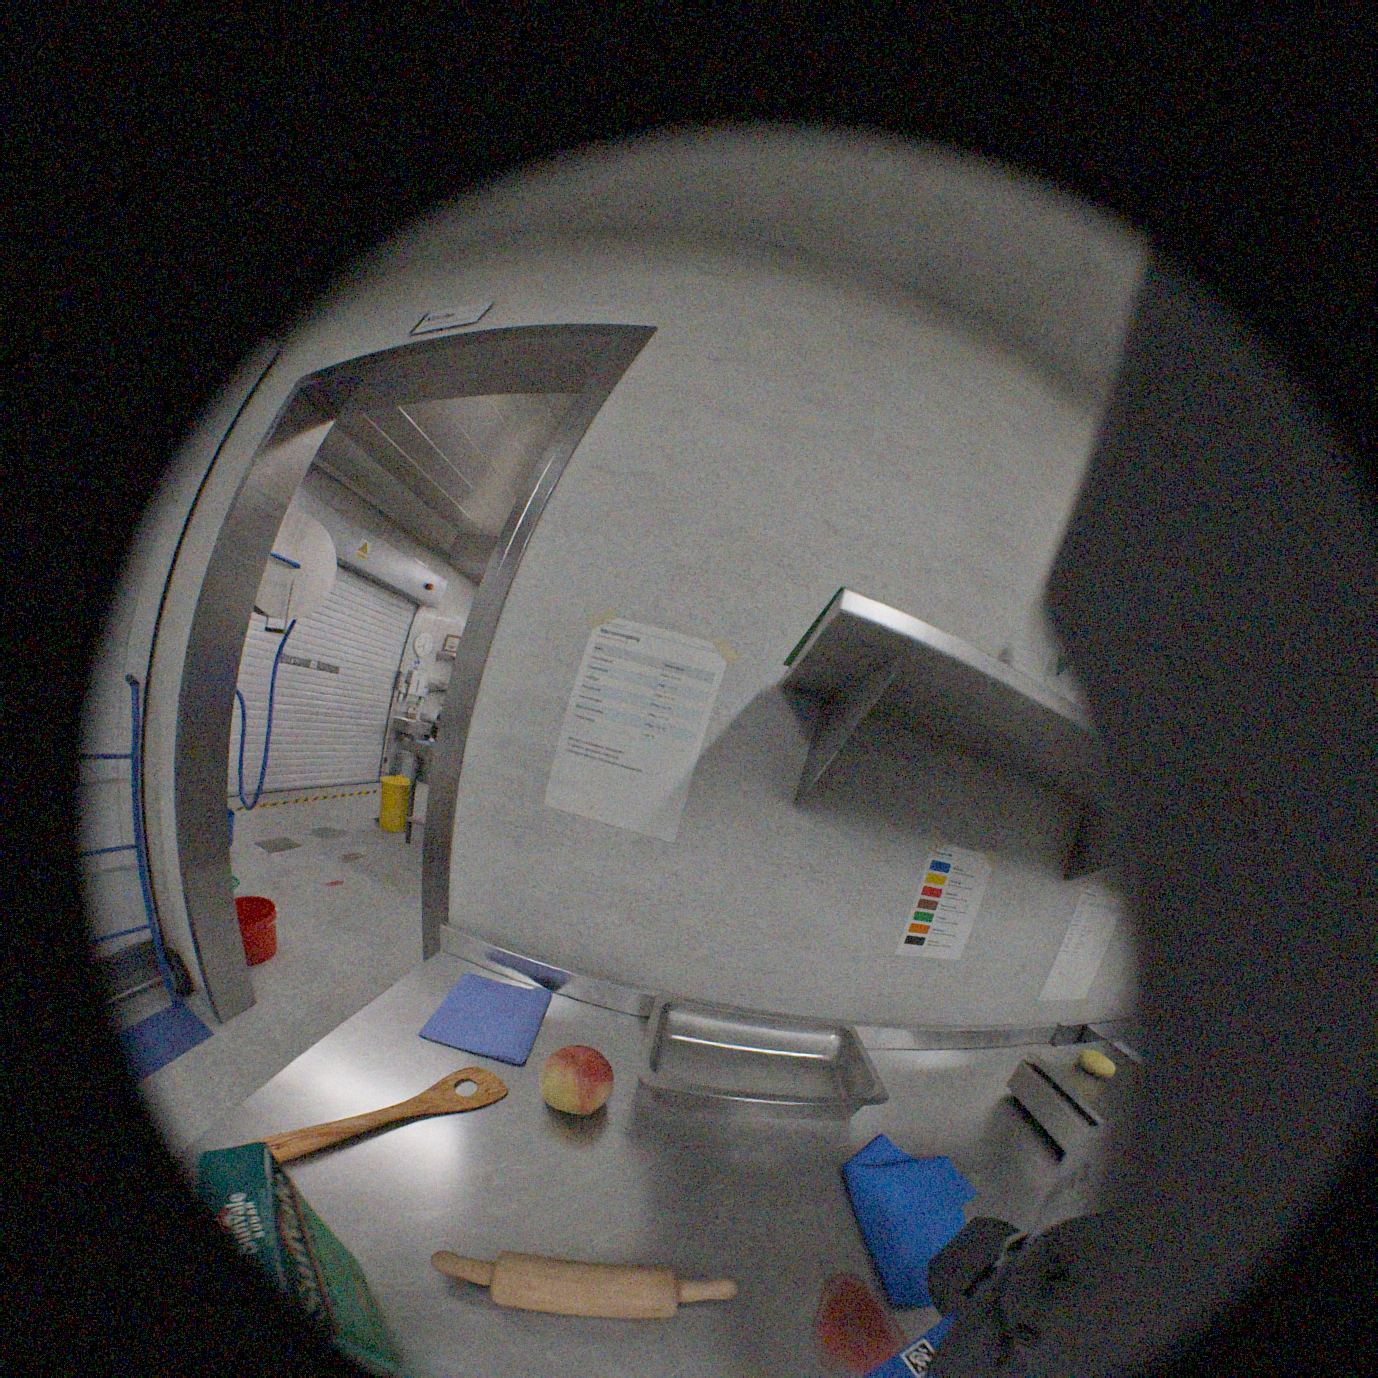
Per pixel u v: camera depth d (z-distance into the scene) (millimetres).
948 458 487
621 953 531
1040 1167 307
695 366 410
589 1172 241
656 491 446
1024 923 621
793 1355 111
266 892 970
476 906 492
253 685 1372
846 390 447
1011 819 585
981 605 530
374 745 3014
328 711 2258
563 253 281
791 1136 355
